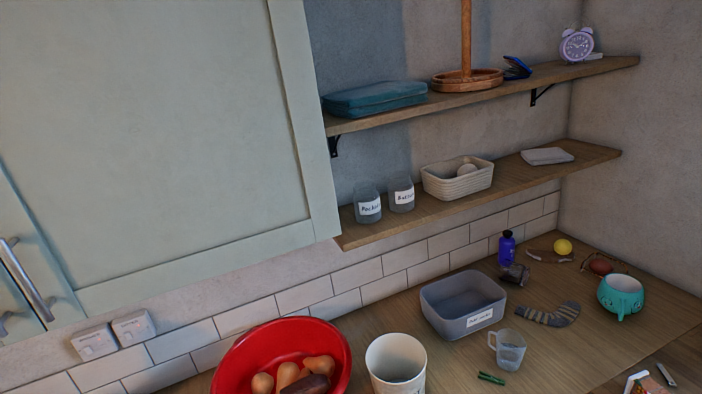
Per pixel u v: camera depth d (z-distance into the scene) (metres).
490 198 1.117
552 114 1.417
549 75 1.059
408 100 0.912
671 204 1.203
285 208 0.778
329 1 0.950
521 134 1.389
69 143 0.587
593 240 1.510
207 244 0.737
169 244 0.707
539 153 1.320
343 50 1.009
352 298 1.327
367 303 1.365
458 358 1.108
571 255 1.462
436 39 1.110
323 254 1.221
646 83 1.172
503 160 1.351
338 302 1.308
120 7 0.553
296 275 1.207
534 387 0.993
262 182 0.738
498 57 1.223
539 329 1.167
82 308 0.677
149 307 1.045
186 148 0.659
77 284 0.666
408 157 1.220
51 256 0.626
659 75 1.133
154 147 0.638
